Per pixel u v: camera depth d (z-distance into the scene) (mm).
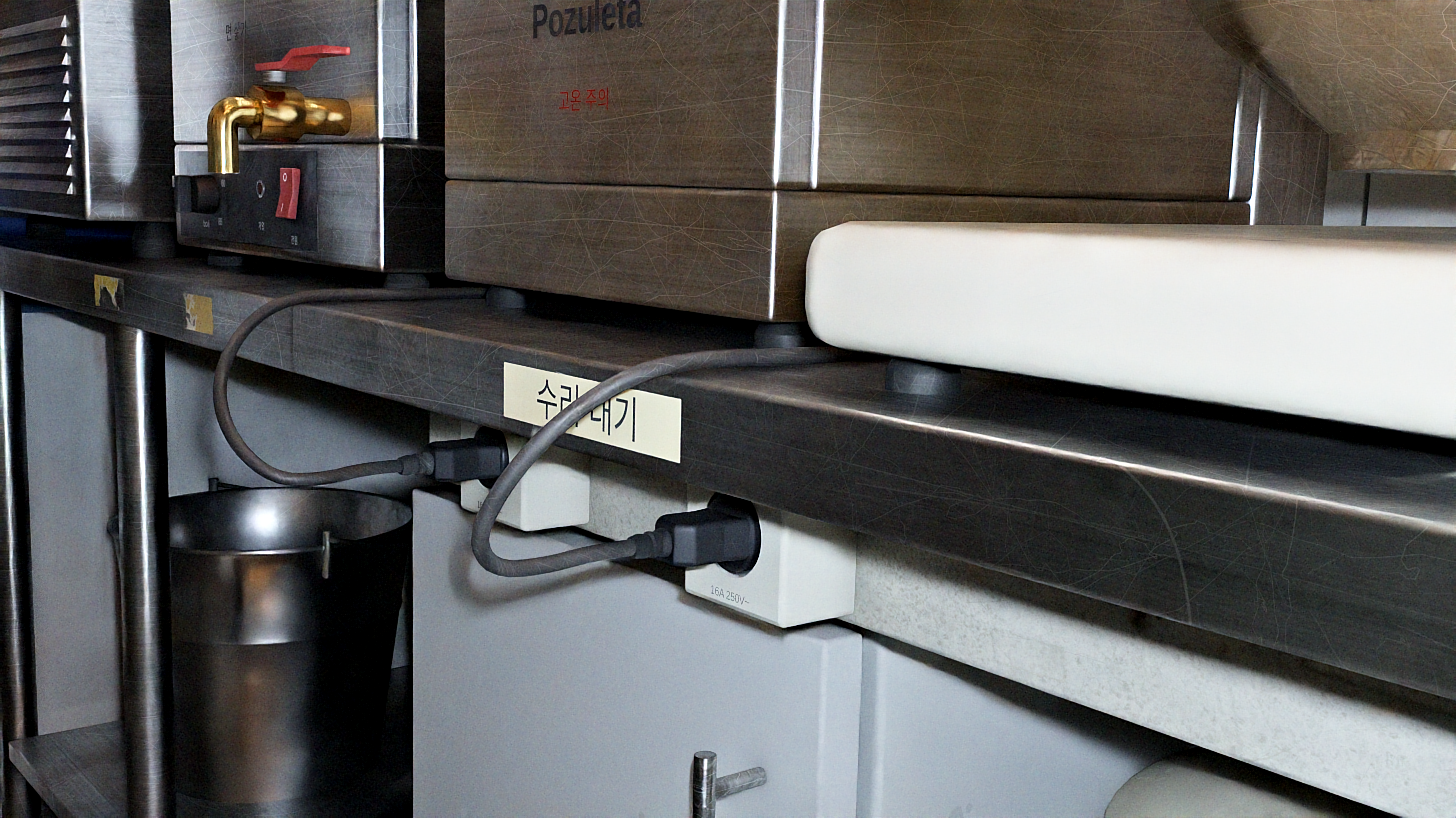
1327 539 366
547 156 767
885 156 668
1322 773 503
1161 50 778
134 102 1174
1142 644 556
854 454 494
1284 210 867
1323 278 385
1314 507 368
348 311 799
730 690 819
